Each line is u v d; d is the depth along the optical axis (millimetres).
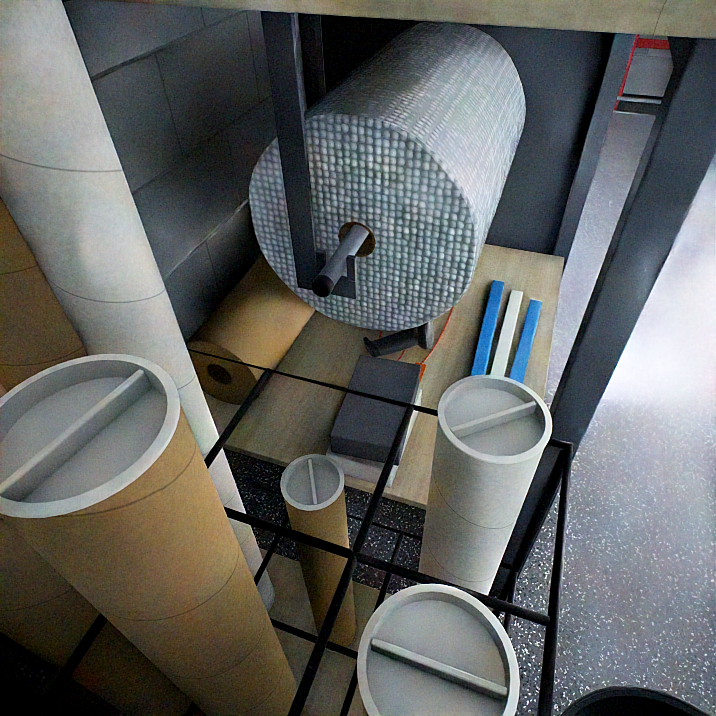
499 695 253
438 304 782
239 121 1128
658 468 1102
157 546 222
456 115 715
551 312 1230
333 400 1047
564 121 1210
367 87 704
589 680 826
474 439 372
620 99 2407
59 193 329
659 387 1265
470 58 850
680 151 363
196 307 1132
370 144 648
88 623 421
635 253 422
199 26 943
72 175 327
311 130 662
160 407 229
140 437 217
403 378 950
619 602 910
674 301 1500
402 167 654
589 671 835
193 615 273
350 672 809
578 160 1257
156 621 260
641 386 1269
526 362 1089
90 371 237
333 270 662
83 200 339
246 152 1181
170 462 209
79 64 312
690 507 1037
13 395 219
